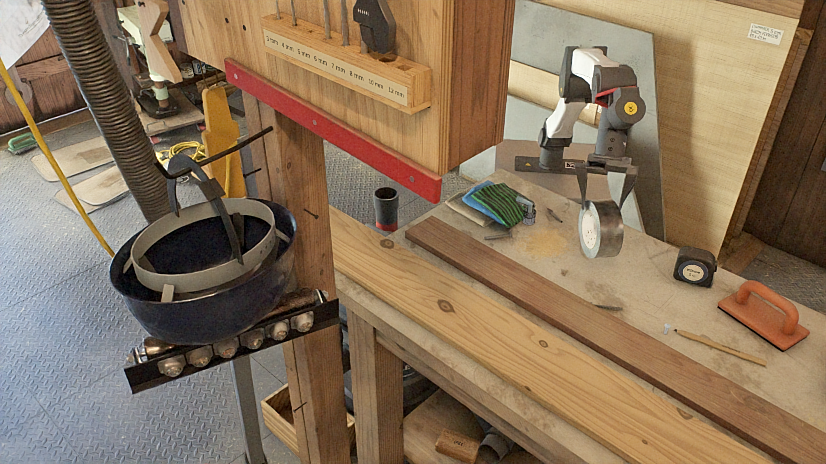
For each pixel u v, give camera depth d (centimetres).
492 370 121.1
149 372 110.2
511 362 121.1
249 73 99.0
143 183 124.4
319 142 113.9
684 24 252.3
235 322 101.8
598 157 128.6
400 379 160.6
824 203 271.7
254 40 96.2
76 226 304.5
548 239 154.0
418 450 179.9
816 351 126.3
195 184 333.6
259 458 151.5
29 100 370.3
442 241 150.1
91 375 233.5
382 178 339.1
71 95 390.0
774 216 288.4
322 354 139.5
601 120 132.6
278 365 237.7
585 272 144.7
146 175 124.0
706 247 283.0
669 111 270.2
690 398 114.7
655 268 145.9
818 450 106.4
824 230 276.3
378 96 77.0
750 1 233.9
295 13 86.7
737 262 284.3
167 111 371.9
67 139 370.1
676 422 110.6
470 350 123.4
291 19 86.3
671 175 281.0
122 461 205.9
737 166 259.9
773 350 126.5
